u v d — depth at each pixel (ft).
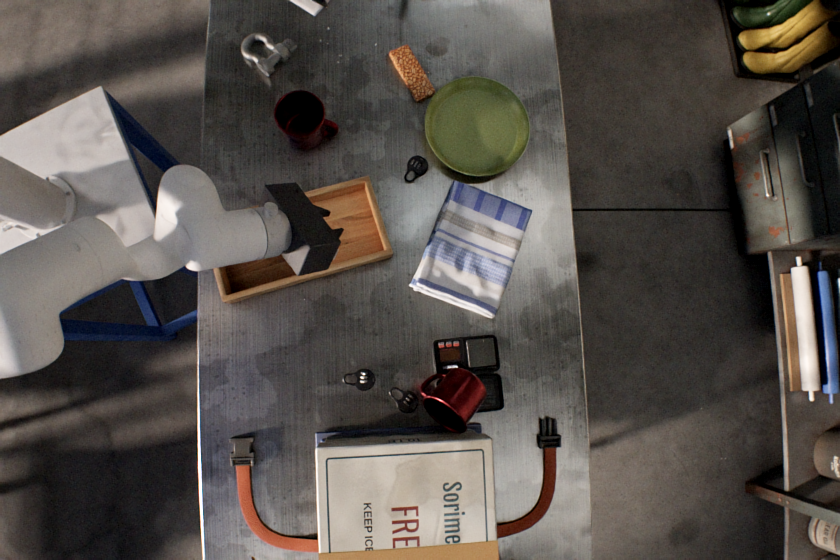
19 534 5.180
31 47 5.867
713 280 6.319
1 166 2.261
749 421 6.141
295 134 2.809
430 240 3.045
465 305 2.972
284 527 2.798
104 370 5.510
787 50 6.362
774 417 6.181
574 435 3.013
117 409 5.473
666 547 5.849
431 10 3.265
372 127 3.129
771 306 6.359
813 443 5.503
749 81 6.755
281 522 2.800
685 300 6.248
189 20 6.096
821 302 5.561
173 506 5.404
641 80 6.571
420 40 3.230
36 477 5.285
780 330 5.627
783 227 5.380
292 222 2.329
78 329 3.557
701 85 6.659
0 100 5.750
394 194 3.090
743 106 6.690
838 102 4.490
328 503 2.385
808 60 6.292
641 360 6.099
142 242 2.275
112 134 2.965
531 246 3.130
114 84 5.910
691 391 6.113
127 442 5.440
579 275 6.155
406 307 3.013
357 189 3.005
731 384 6.175
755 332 6.292
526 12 3.329
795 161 5.141
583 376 3.062
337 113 3.119
